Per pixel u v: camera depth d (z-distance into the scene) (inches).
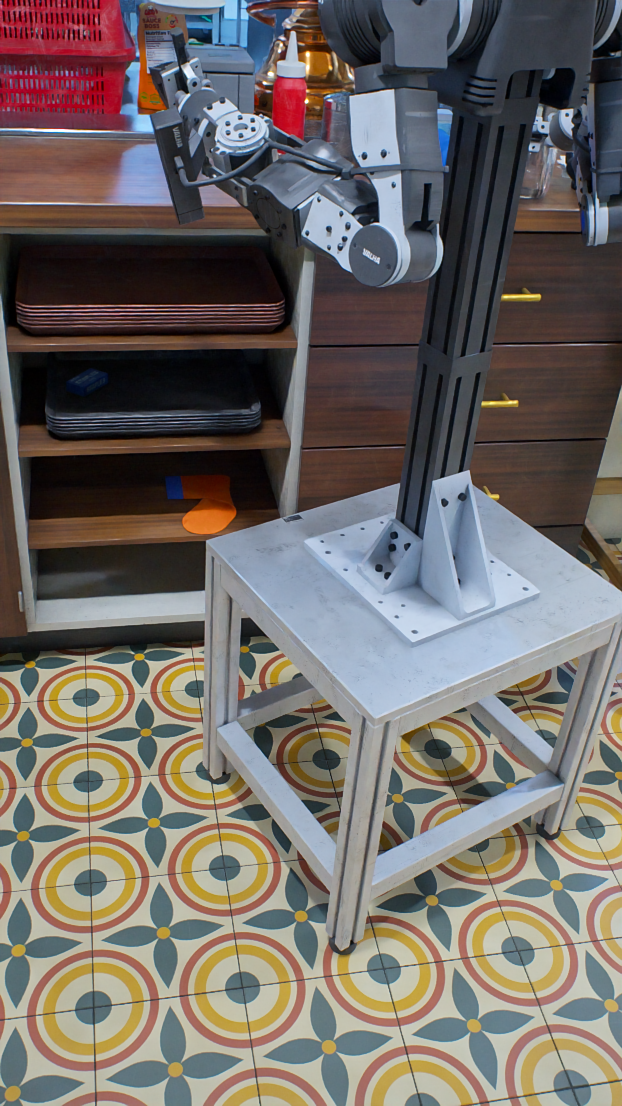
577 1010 55.58
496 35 37.73
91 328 61.31
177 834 63.36
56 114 68.53
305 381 64.83
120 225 56.06
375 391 65.59
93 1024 53.14
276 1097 50.67
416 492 51.97
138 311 61.25
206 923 58.39
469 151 42.39
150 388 70.02
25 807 64.26
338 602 53.06
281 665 76.78
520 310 64.15
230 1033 53.19
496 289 46.03
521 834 65.26
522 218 60.12
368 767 48.23
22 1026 52.74
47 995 54.20
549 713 74.51
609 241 46.38
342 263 39.50
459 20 36.98
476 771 69.38
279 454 72.20
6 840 62.12
